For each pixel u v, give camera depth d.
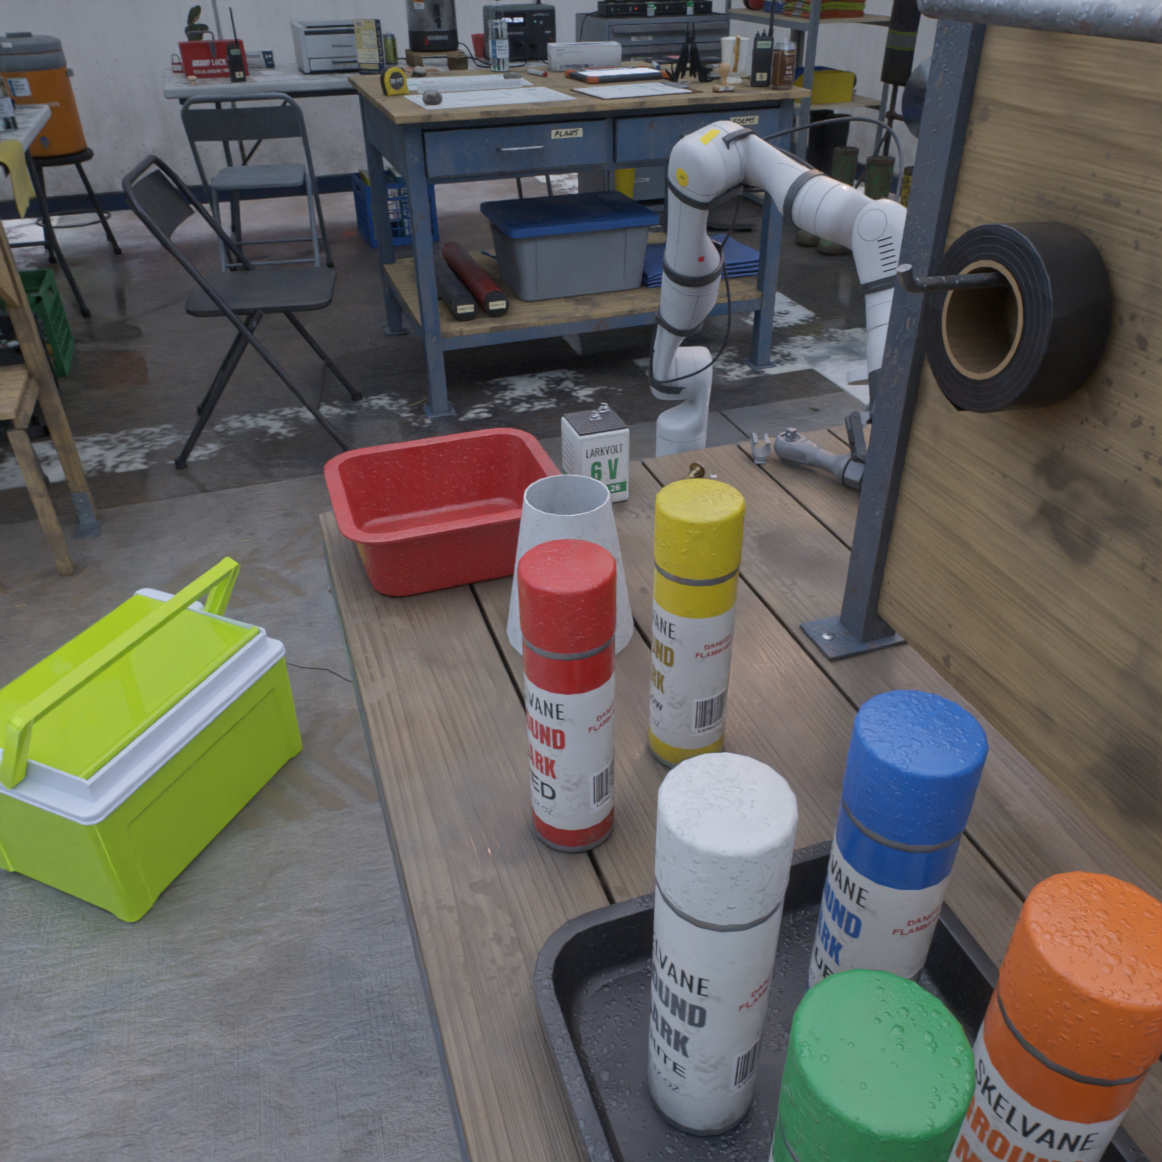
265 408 3.097
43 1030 1.345
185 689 1.513
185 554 2.373
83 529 2.470
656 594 0.754
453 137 2.624
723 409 3.056
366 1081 1.280
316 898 1.524
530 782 0.750
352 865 1.577
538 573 0.635
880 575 0.926
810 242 4.581
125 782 1.405
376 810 1.675
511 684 0.928
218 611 1.681
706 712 0.793
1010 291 0.701
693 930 0.473
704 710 0.791
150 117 4.675
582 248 3.096
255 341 2.572
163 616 1.483
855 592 0.958
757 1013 0.520
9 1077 1.290
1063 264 0.604
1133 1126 0.581
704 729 0.803
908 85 3.122
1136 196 0.588
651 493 1.238
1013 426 0.724
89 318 3.842
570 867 0.746
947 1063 0.354
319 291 2.666
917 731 0.498
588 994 0.650
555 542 0.668
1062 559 0.702
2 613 2.174
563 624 0.633
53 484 2.683
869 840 0.516
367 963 1.427
